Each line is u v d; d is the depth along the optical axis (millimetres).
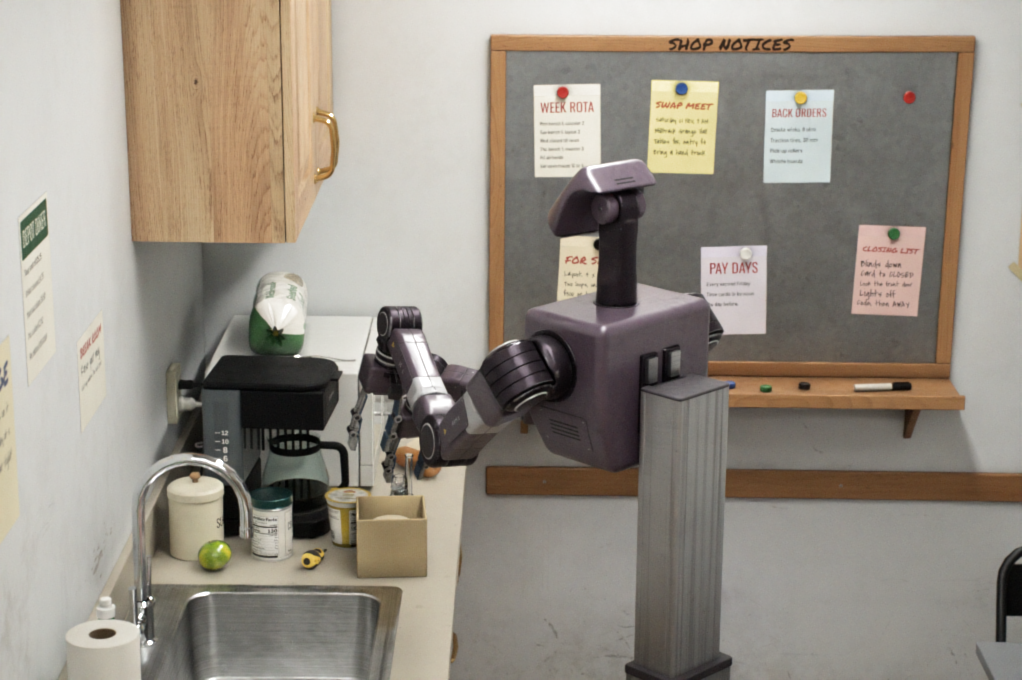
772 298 4911
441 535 4333
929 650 5167
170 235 4036
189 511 4163
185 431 4653
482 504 5083
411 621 3914
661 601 3648
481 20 4757
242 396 4227
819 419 5007
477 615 5164
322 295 4943
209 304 4954
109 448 3847
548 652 5188
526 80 4779
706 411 3582
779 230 4866
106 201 3797
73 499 3546
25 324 3186
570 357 3574
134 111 3970
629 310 3624
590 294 3727
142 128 3979
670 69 4766
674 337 3649
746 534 5092
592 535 5100
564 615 5160
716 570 3696
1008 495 5034
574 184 3585
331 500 4224
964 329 4939
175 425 4572
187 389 4729
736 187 4839
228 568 4158
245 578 4109
